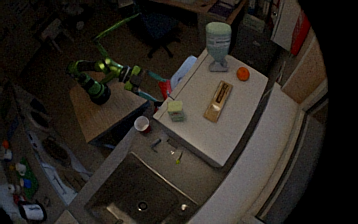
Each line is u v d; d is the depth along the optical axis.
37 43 3.353
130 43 2.588
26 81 3.217
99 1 3.679
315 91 0.391
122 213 0.946
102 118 1.211
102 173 0.931
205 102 0.662
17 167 1.052
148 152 0.915
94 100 1.240
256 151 0.562
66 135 2.223
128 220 0.914
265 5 1.074
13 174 1.132
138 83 0.584
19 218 0.780
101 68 0.572
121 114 1.180
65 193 1.033
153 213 0.902
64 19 3.600
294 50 0.460
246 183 0.523
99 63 0.574
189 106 0.674
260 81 0.621
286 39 0.632
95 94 1.176
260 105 0.829
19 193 1.007
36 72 3.187
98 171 0.942
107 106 1.240
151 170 0.865
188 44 2.275
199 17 1.605
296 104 0.562
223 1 1.485
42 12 2.957
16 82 2.815
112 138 2.011
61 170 1.375
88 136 1.183
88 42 2.947
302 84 0.462
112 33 2.841
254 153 0.562
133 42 2.579
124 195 1.000
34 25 2.853
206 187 0.750
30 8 2.610
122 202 0.981
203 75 0.712
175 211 0.735
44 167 1.164
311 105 0.429
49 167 1.220
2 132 1.440
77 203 0.881
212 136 0.600
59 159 1.500
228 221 0.474
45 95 2.729
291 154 0.453
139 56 2.417
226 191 0.537
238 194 0.515
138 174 1.040
